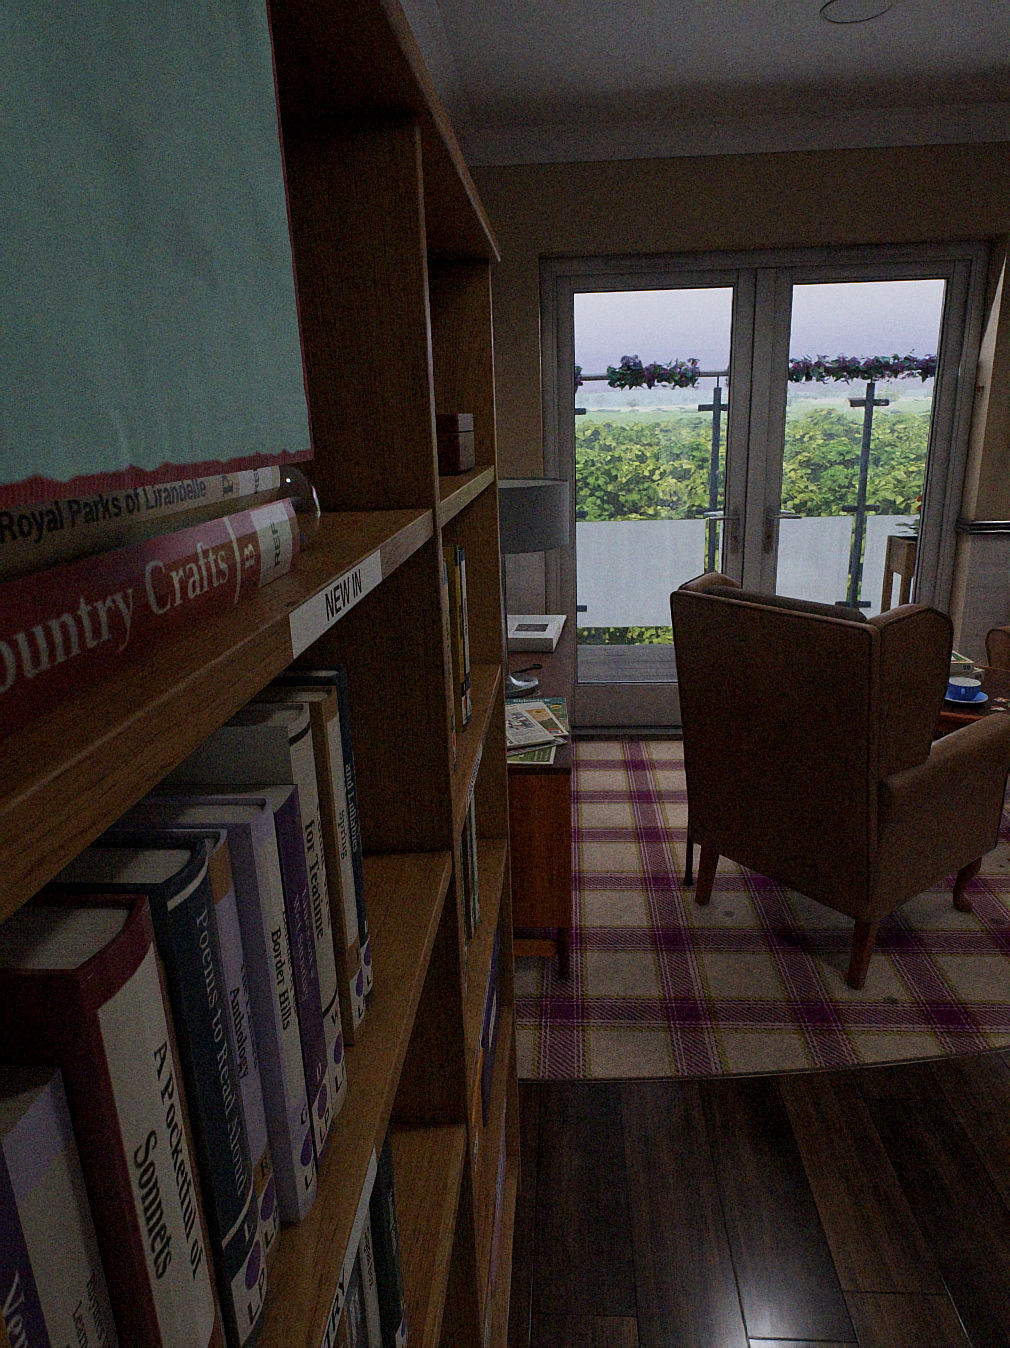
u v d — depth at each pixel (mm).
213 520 330
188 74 203
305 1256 406
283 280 269
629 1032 2095
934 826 2219
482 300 1217
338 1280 397
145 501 278
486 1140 1261
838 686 1969
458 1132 860
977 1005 2153
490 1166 1217
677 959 2368
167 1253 271
